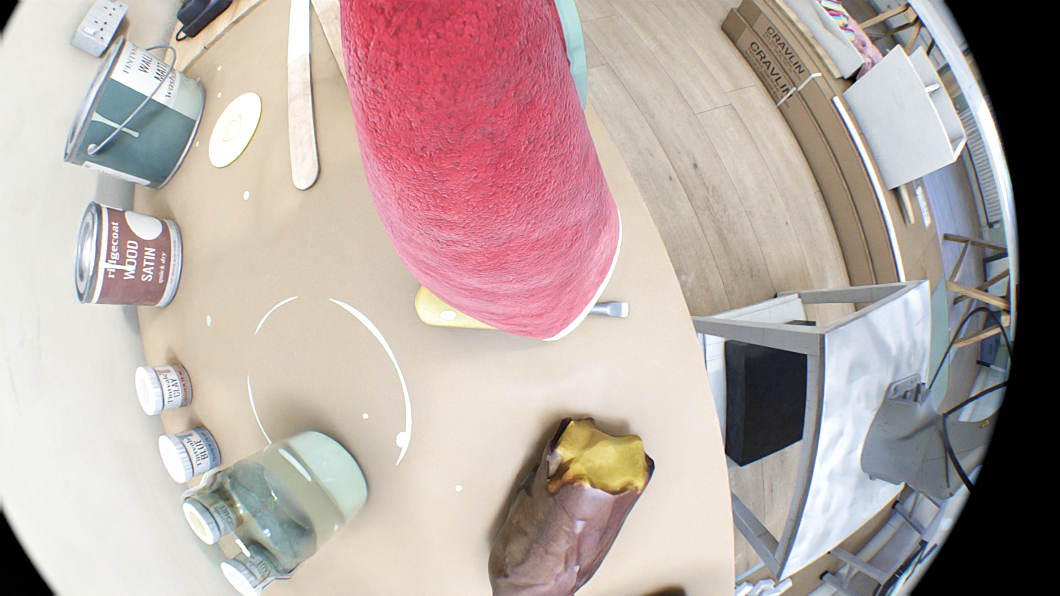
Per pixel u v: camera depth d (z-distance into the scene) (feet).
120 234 0.615
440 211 0.248
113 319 0.843
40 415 0.307
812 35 1.850
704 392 0.584
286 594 0.721
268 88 0.867
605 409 0.622
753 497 2.439
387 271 0.726
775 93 2.650
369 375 0.715
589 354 0.638
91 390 0.614
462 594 0.626
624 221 0.646
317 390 0.737
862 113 1.637
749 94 2.829
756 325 1.539
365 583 0.674
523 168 0.230
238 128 0.860
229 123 0.873
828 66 1.814
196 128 0.927
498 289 0.393
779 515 2.288
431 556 0.652
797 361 1.869
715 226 2.852
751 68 2.829
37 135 0.391
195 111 0.900
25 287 0.372
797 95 2.301
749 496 2.455
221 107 0.917
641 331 0.623
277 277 0.783
